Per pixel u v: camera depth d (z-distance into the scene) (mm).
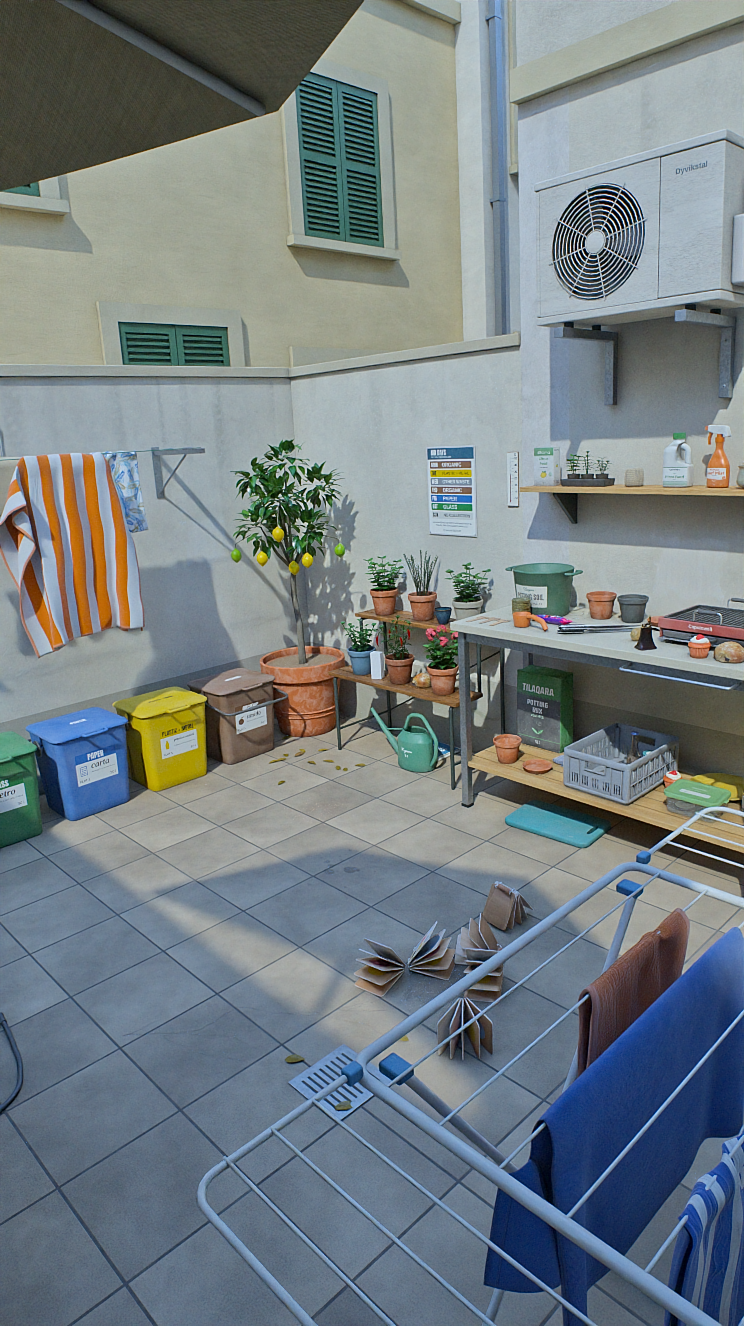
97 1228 1774
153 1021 2434
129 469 3871
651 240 2731
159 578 4386
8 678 3910
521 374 3636
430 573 4303
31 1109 2116
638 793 3210
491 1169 840
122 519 3677
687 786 3116
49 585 3459
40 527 3432
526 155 3375
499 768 3585
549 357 3516
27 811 3609
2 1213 1817
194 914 2990
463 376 3867
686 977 1107
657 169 2662
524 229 3462
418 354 4008
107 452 3798
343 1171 1894
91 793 3823
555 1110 903
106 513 3635
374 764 4282
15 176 1041
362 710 4955
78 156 993
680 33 2791
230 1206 1816
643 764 3189
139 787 4143
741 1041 1224
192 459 4410
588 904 2921
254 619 4859
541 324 3105
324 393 4581
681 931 1244
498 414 3773
